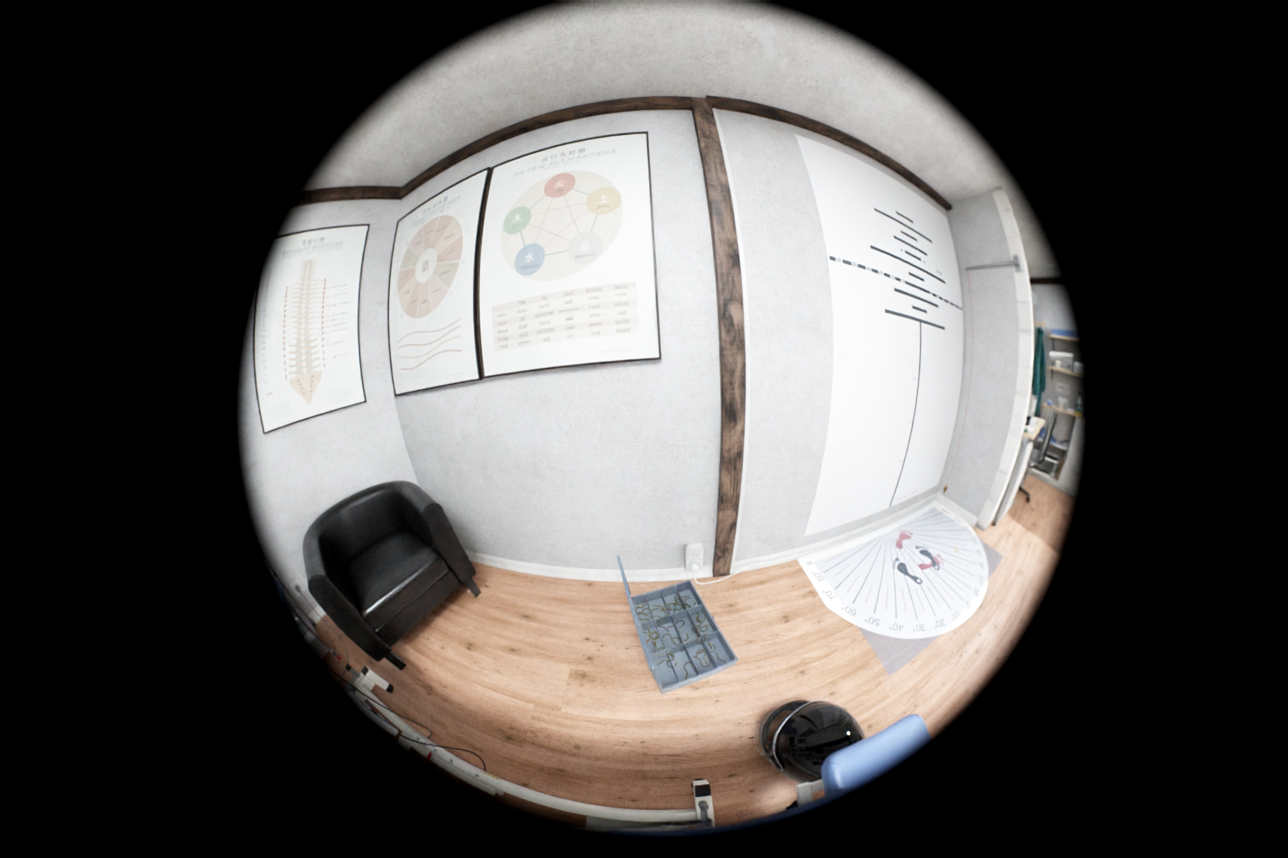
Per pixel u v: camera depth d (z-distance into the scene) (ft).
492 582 3.007
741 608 2.717
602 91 1.361
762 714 1.127
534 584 3.166
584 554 3.360
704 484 3.076
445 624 1.872
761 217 2.253
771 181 2.095
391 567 1.558
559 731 0.946
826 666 1.463
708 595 3.046
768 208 2.214
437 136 1.021
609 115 1.736
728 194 2.070
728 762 0.632
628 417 2.831
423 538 2.325
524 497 3.085
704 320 2.582
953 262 2.146
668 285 2.477
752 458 3.006
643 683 1.707
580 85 1.172
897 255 2.268
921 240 2.127
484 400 2.725
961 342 2.599
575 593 3.100
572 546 3.316
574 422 2.829
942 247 2.092
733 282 2.358
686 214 2.254
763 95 1.319
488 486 3.041
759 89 1.220
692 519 3.213
